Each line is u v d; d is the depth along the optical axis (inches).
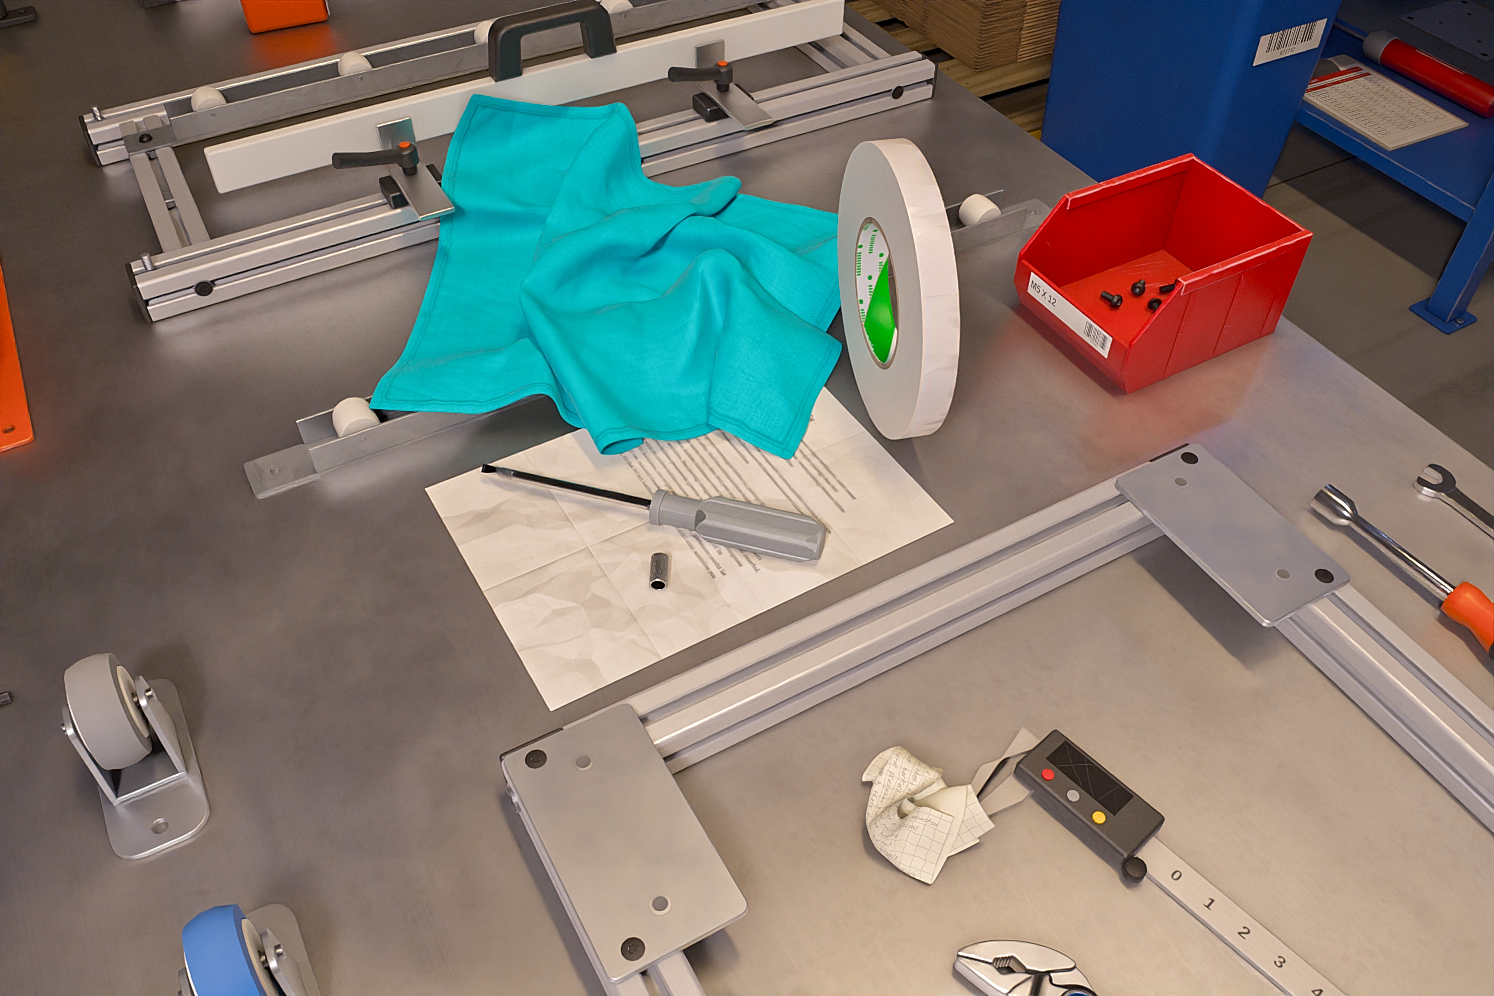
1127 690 22.40
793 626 21.88
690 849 18.61
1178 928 19.16
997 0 93.98
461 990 18.32
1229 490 24.24
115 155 34.87
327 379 28.29
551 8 31.60
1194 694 22.35
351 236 31.00
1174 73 81.21
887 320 27.15
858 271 26.91
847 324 28.38
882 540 24.92
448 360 27.86
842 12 36.08
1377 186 97.18
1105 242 30.79
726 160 35.39
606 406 26.18
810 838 20.22
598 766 19.61
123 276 31.08
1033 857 20.02
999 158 35.71
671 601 23.71
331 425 26.64
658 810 19.07
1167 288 30.71
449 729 21.61
